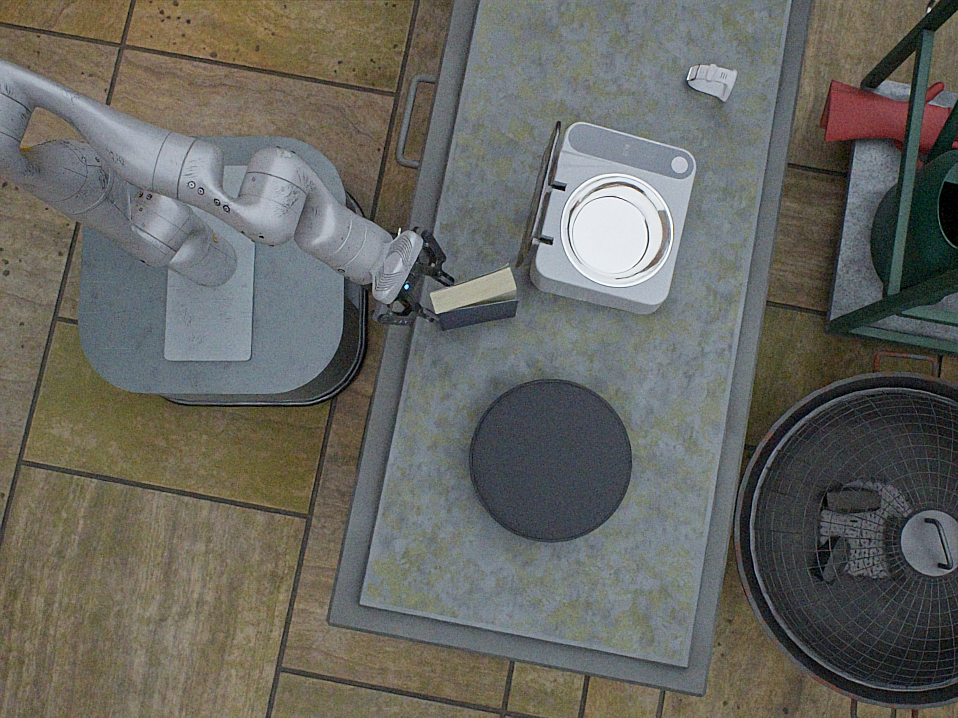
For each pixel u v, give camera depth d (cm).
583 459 133.6
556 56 152.4
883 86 195.1
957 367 203.0
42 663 195.7
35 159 111.8
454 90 153.4
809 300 204.8
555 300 147.5
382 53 211.9
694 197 149.5
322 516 199.3
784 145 152.2
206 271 163.0
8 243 206.6
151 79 211.2
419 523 143.4
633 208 145.1
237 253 174.7
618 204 144.9
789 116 152.8
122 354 173.4
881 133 191.5
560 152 140.7
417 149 209.1
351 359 193.8
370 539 143.4
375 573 142.5
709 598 143.5
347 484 200.1
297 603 197.1
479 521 143.4
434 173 151.7
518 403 135.3
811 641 168.2
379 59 211.5
